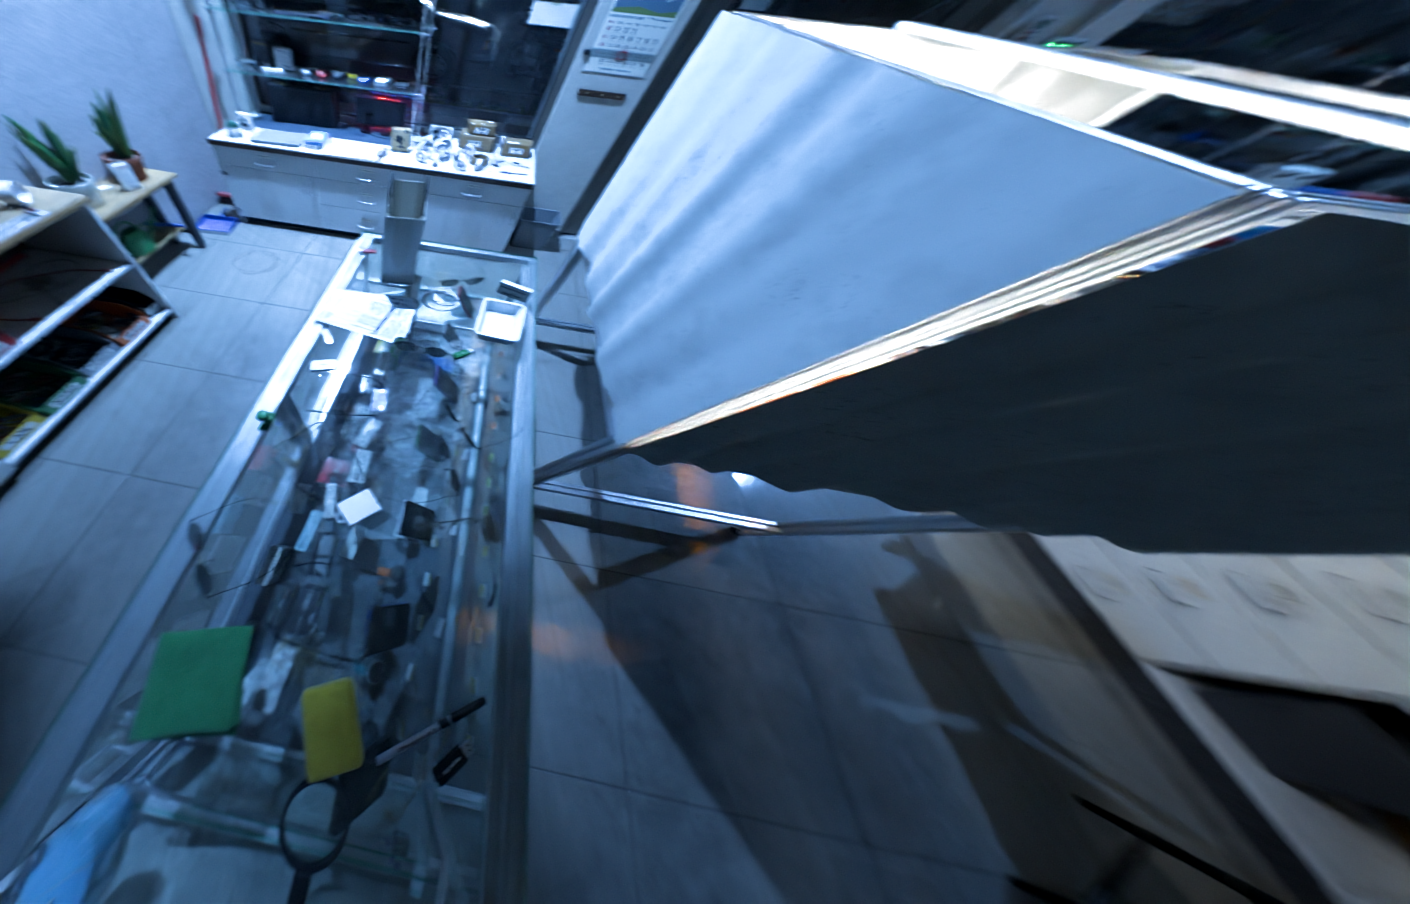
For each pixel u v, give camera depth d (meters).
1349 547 0.556
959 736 1.129
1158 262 1.898
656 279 0.832
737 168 0.657
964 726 1.145
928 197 0.383
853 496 1.628
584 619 1.261
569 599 1.297
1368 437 0.370
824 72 0.534
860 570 1.426
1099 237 0.269
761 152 0.618
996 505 0.642
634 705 1.126
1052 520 0.654
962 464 0.529
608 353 0.912
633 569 1.374
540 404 1.841
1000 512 0.698
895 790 1.045
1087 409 0.407
